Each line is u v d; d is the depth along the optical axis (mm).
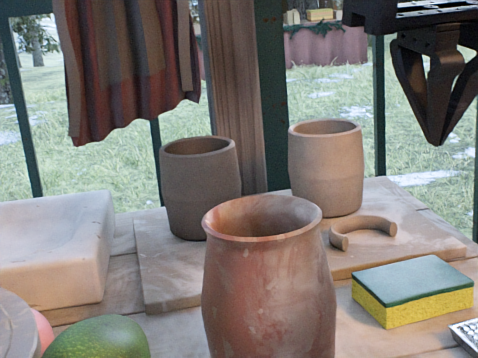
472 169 3401
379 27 373
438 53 397
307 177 657
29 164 902
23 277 540
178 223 640
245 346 385
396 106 5024
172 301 533
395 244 597
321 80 6452
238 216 433
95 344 375
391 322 479
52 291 547
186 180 616
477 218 1064
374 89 972
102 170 3868
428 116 437
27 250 638
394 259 569
